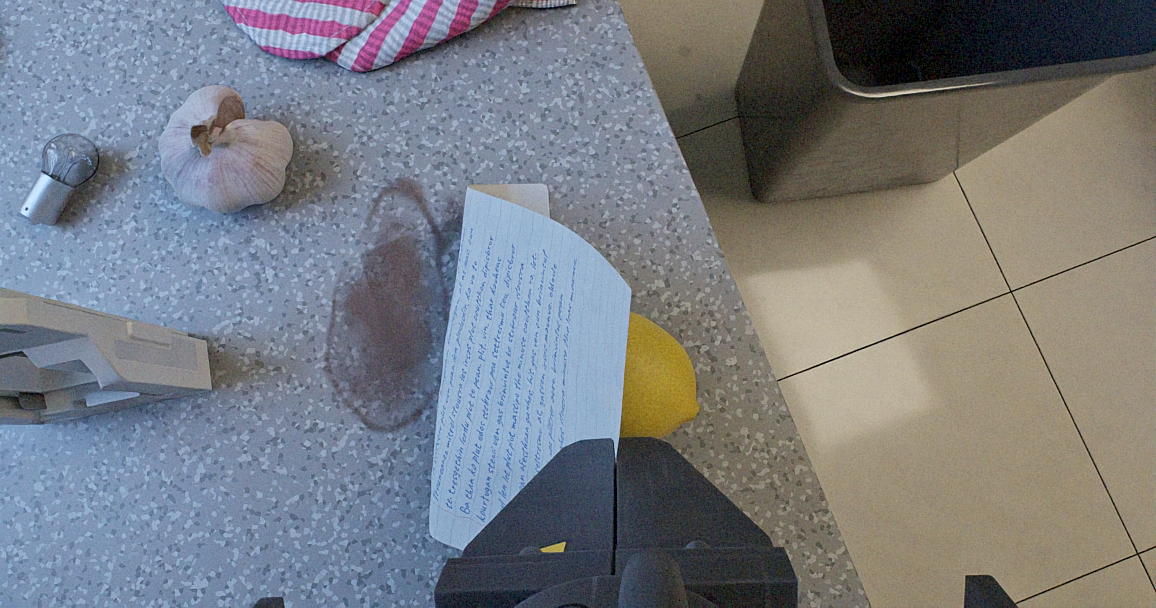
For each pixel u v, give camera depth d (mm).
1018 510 1220
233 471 345
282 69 379
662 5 1372
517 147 371
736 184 1314
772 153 1127
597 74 377
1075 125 1330
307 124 374
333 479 344
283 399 351
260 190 342
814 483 343
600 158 370
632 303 357
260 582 337
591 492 195
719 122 1335
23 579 338
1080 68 814
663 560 53
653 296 358
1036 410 1246
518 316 295
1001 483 1227
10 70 379
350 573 337
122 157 371
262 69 379
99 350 272
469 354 317
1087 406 1247
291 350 354
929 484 1227
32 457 347
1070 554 1208
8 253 363
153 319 357
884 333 1269
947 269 1287
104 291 360
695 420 348
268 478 345
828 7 1144
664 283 359
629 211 365
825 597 335
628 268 360
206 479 345
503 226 303
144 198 367
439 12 362
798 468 344
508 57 379
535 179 368
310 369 353
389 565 338
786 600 143
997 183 1312
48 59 380
